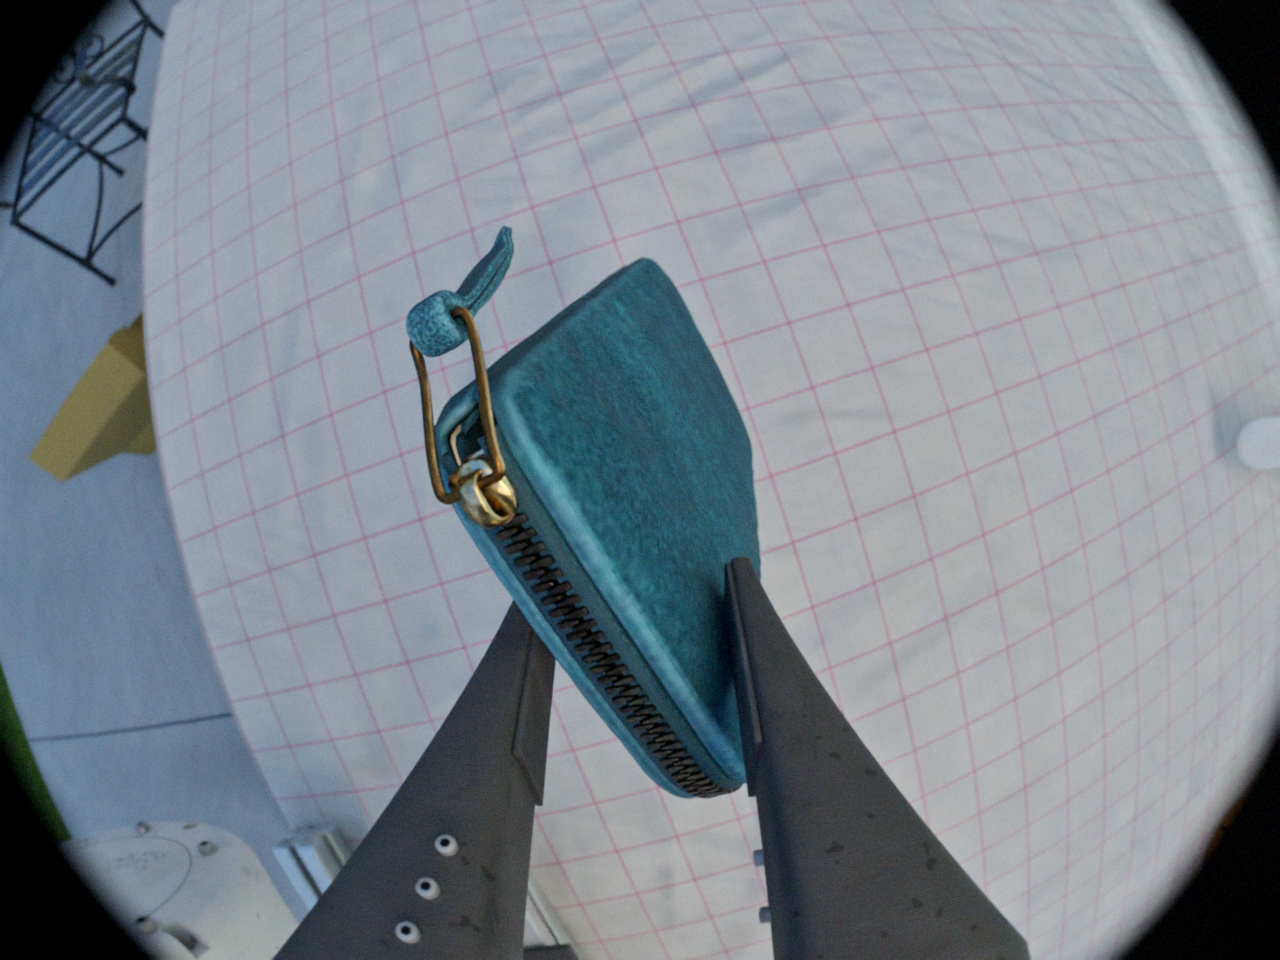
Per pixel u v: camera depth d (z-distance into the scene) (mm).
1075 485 342
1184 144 350
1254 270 343
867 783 69
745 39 362
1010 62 357
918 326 350
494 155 362
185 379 362
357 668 349
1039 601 339
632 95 362
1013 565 341
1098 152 352
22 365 1182
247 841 1097
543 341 105
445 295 85
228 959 96
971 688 338
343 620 351
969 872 329
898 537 344
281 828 1097
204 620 353
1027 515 342
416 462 354
